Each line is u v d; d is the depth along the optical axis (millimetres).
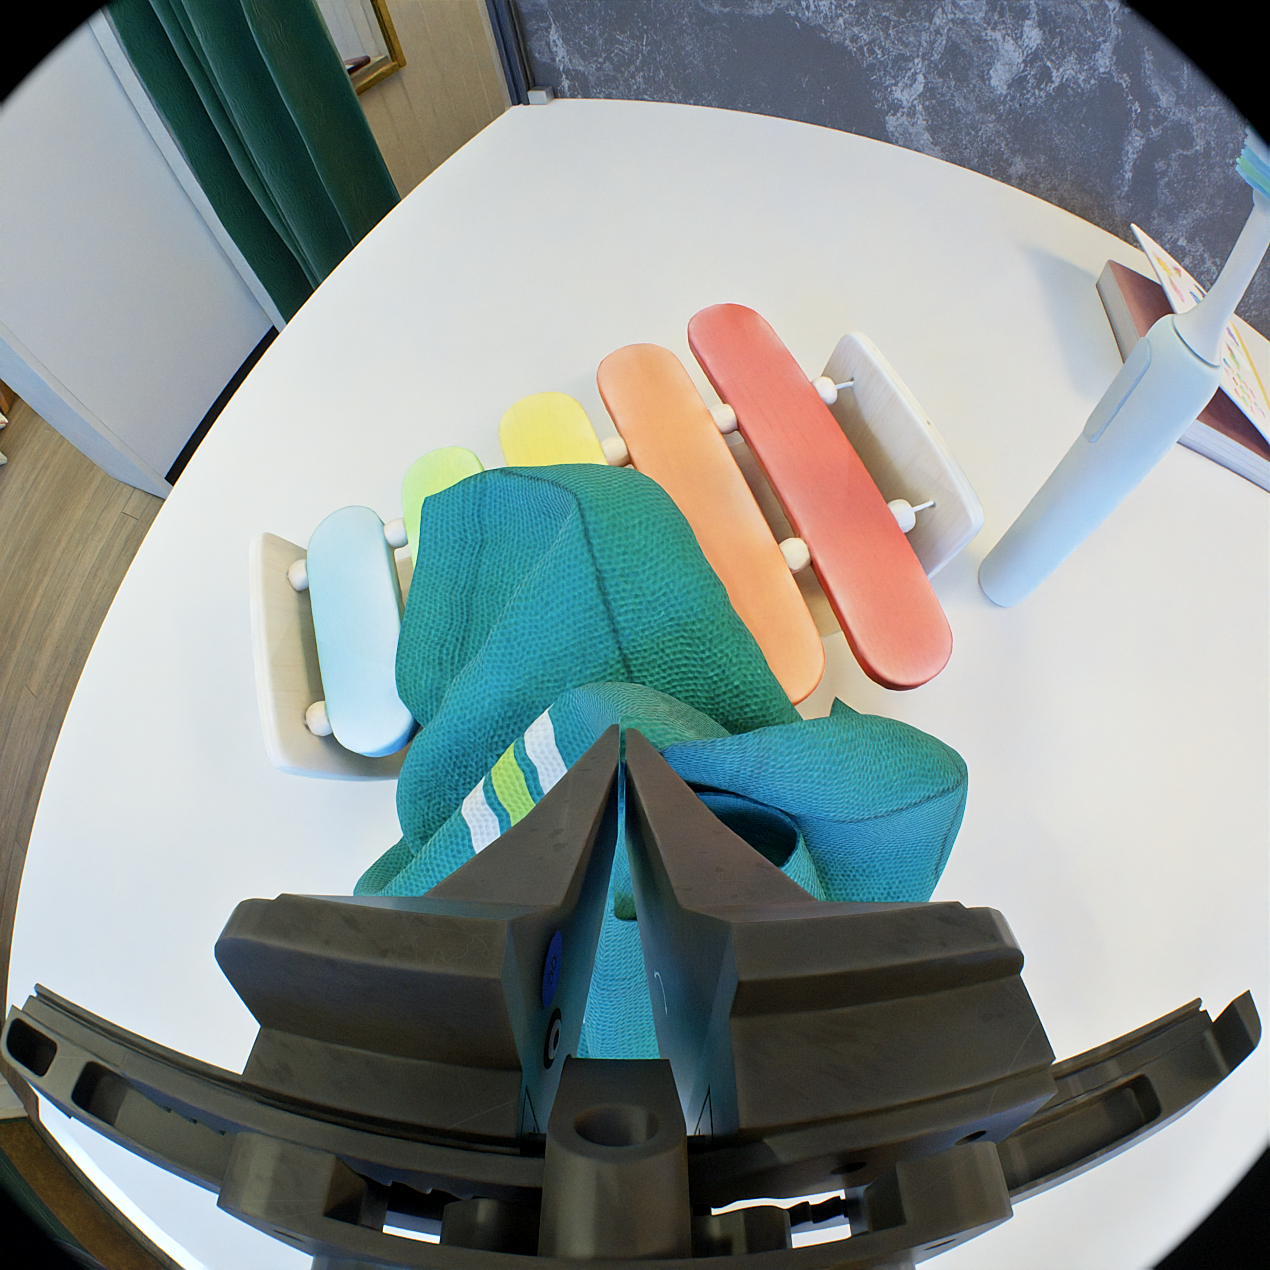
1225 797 208
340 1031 50
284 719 205
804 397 232
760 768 141
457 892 71
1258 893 185
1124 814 218
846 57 326
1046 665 245
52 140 474
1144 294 284
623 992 158
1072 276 326
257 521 318
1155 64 156
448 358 339
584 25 369
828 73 350
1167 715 228
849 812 162
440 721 199
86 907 254
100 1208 663
